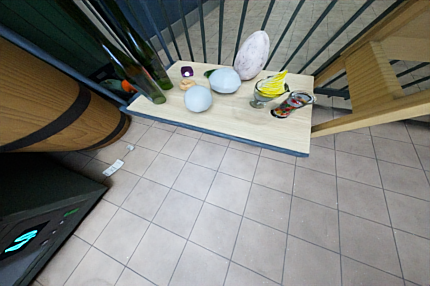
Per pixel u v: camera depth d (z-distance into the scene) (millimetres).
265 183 438
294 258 334
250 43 302
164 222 397
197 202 421
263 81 288
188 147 536
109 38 680
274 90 272
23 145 316
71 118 354
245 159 490
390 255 325
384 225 357
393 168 436
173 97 422
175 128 596
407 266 312
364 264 319
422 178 414
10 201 257
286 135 315
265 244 352
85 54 616
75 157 547
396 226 354
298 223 373
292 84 416
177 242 368
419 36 275
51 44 506
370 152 472
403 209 373
